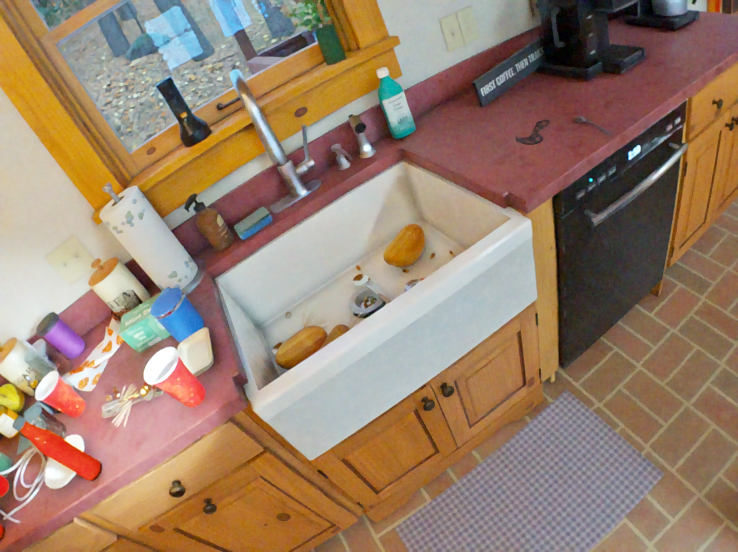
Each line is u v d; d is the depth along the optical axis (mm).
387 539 1291
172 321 856
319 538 1210
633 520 1027
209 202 1165
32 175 896
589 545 1031
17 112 807
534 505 1184
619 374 1365
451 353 934
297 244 1183
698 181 1208
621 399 1300
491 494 1265
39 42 794
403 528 1294
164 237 994
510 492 1245
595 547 1024
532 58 1172
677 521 964
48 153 891
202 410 743
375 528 1333
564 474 1212
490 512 1225
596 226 1009
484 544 1161
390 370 867
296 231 1161
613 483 1123
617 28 1328
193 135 1009
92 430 822
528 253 881
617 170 929
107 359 995
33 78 775
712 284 1419
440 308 838
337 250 1252
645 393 1274
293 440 847
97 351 1033
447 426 1170
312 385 783
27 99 791
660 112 883
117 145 1018
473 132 1092
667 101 878
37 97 800
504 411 1298
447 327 879
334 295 1243
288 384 765
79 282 1093
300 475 1000
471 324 913
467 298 861
